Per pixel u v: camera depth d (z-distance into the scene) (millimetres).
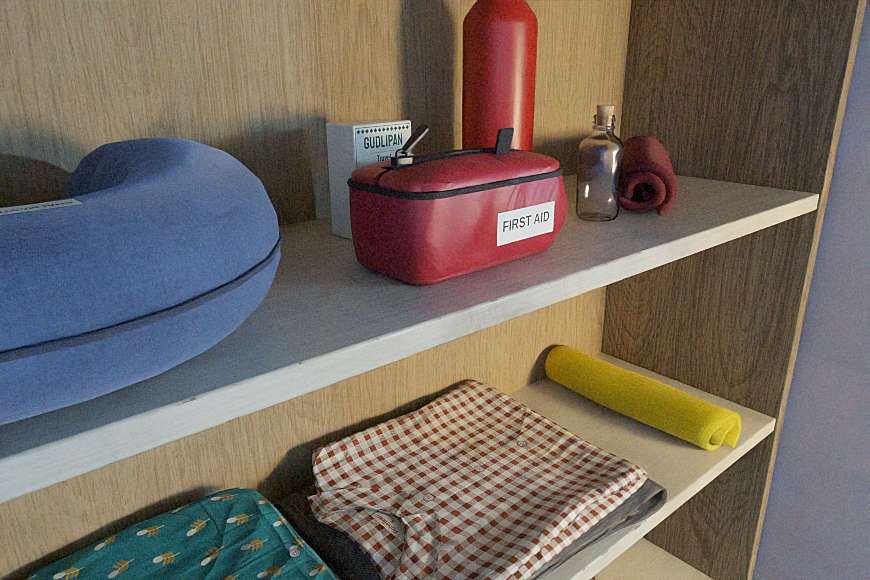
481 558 512
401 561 512
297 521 603
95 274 236
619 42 826
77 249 236
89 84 451
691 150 804
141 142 380
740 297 798
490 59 564
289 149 563
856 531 782
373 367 343
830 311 749
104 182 361
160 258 255
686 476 686
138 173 319
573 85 788
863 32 666
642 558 958
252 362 312
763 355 792
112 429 260
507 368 842
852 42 651
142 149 366
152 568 500
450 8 638
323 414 661
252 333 346
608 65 823
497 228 433
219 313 285
